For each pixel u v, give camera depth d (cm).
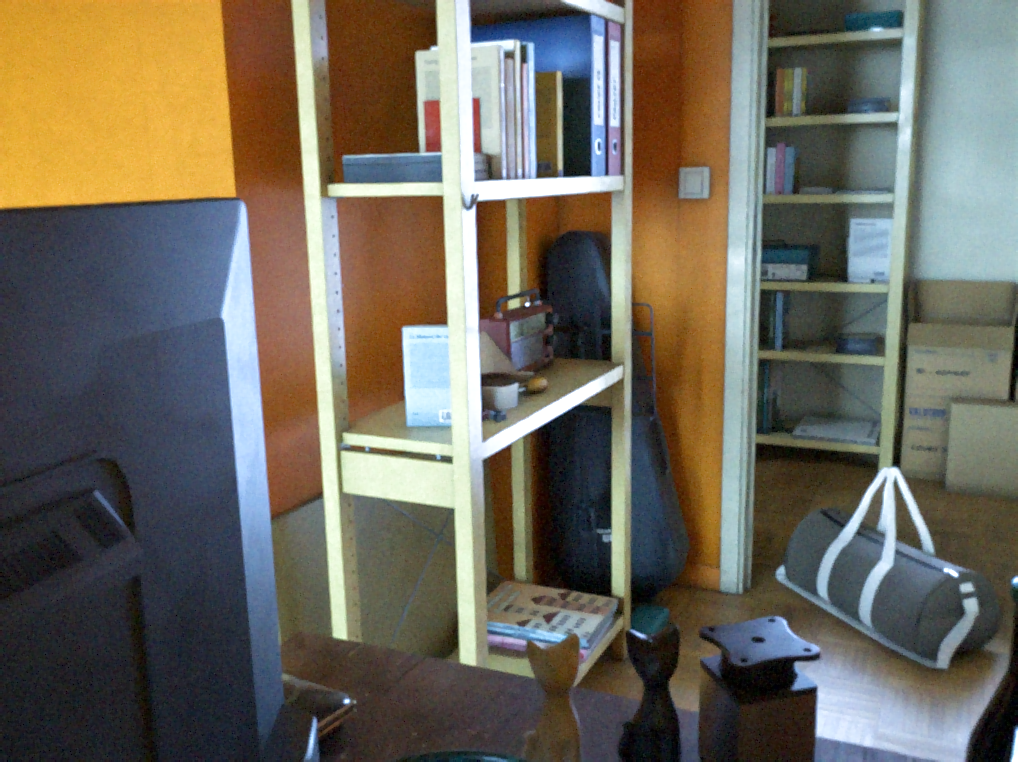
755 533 326.8
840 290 374.9
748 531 280.8
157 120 164.3
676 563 263.5
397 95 201.7
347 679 86.0
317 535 183.8
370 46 191.8
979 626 238.8
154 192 167.6
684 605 274.3
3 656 34.5
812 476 385.3
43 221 41.3
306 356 180.3
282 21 167.8
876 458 406.8
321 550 184.9
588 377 215.3
